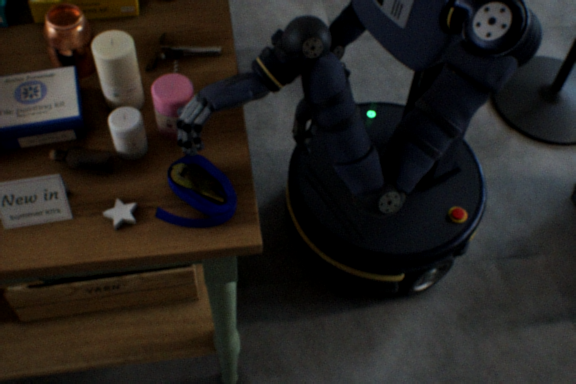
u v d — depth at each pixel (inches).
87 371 70.17
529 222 82.30
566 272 78.65
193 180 43.61
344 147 43.38
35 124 45.05
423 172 45.93
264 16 100.84
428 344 73.15
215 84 40.87
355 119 42.63
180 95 44.47
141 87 47.91
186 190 43.42
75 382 69.49
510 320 75.05
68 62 48.47
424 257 67.40
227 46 52.64
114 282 58.66
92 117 48.23
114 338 61.71
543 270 78.69
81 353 60.82
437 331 74.02
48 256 41.96
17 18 53.53
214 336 61.07
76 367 60.11
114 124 43.92
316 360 71.71
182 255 42.76
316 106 41.75
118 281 58.64
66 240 42.63
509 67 43.51
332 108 41.65
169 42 52.66
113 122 44.01
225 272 48.69
